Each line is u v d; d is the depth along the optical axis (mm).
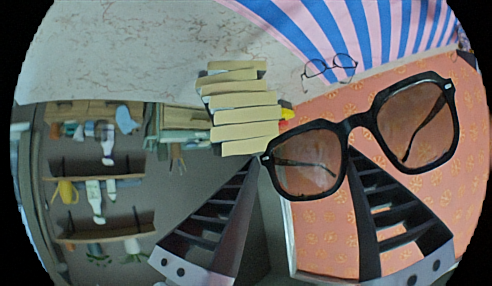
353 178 60
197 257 921
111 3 56
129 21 96
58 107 289
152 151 846
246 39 193
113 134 660
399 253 209
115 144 722
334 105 425
